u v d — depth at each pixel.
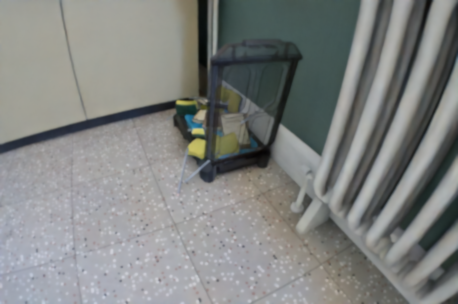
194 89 1.207
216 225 0.716
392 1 0.329
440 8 0.229
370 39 0.359
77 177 0.845
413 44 0.326
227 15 0.987
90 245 0.631
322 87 0.655
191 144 0.869
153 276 0.579
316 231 0.703
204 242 0.668
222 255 0.638
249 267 0.612
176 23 0.975
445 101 0.267
